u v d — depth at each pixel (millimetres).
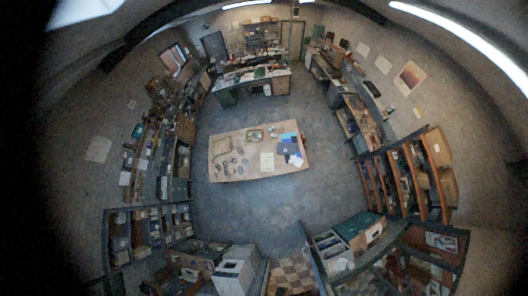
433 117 721
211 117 2640
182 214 1021
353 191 2104
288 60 2753
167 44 887
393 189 1287
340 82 2559
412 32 567
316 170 2320
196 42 1813
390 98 1544
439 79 501
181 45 1415
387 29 934
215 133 2427
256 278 526
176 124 1435
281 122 1892
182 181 1247
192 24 1212
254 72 2469
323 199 2001
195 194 1519
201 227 1121
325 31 2770
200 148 2141
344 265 604
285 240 1426
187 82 2011
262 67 2603
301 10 2194
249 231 1422
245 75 2303
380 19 850
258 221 1597
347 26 1795
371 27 1214
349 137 2581
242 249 979
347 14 1540
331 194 2065
